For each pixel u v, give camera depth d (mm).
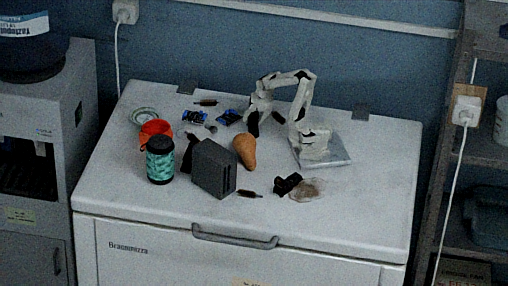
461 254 3294
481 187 3426
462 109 2896
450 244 3295
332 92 3337
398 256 2785
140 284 3045
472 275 3536
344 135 3144
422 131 3200
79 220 2932
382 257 2798
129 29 3334
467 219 3388
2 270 3487
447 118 2978
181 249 2927
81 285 3094
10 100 3029
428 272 3705
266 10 3180
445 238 3315
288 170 3007
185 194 2907
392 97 3306
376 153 3085
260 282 2948
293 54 3277
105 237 2954
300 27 3213
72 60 3166
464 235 3330
